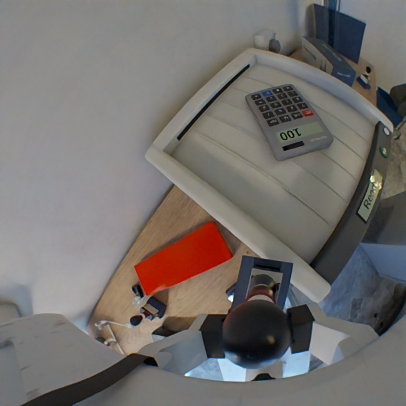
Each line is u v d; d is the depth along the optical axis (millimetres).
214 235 368
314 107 196
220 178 235
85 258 354
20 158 109
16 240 145
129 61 158
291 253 163
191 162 256
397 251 365
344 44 205
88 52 98
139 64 174
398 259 362
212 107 262
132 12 76
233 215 192
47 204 194
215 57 256
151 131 296
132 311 454
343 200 168
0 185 84
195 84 285
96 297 515
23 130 92
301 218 187
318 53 252
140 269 426
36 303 224
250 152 225
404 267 296
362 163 159
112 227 382
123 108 215
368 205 135
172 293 414
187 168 234
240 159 229
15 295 136
